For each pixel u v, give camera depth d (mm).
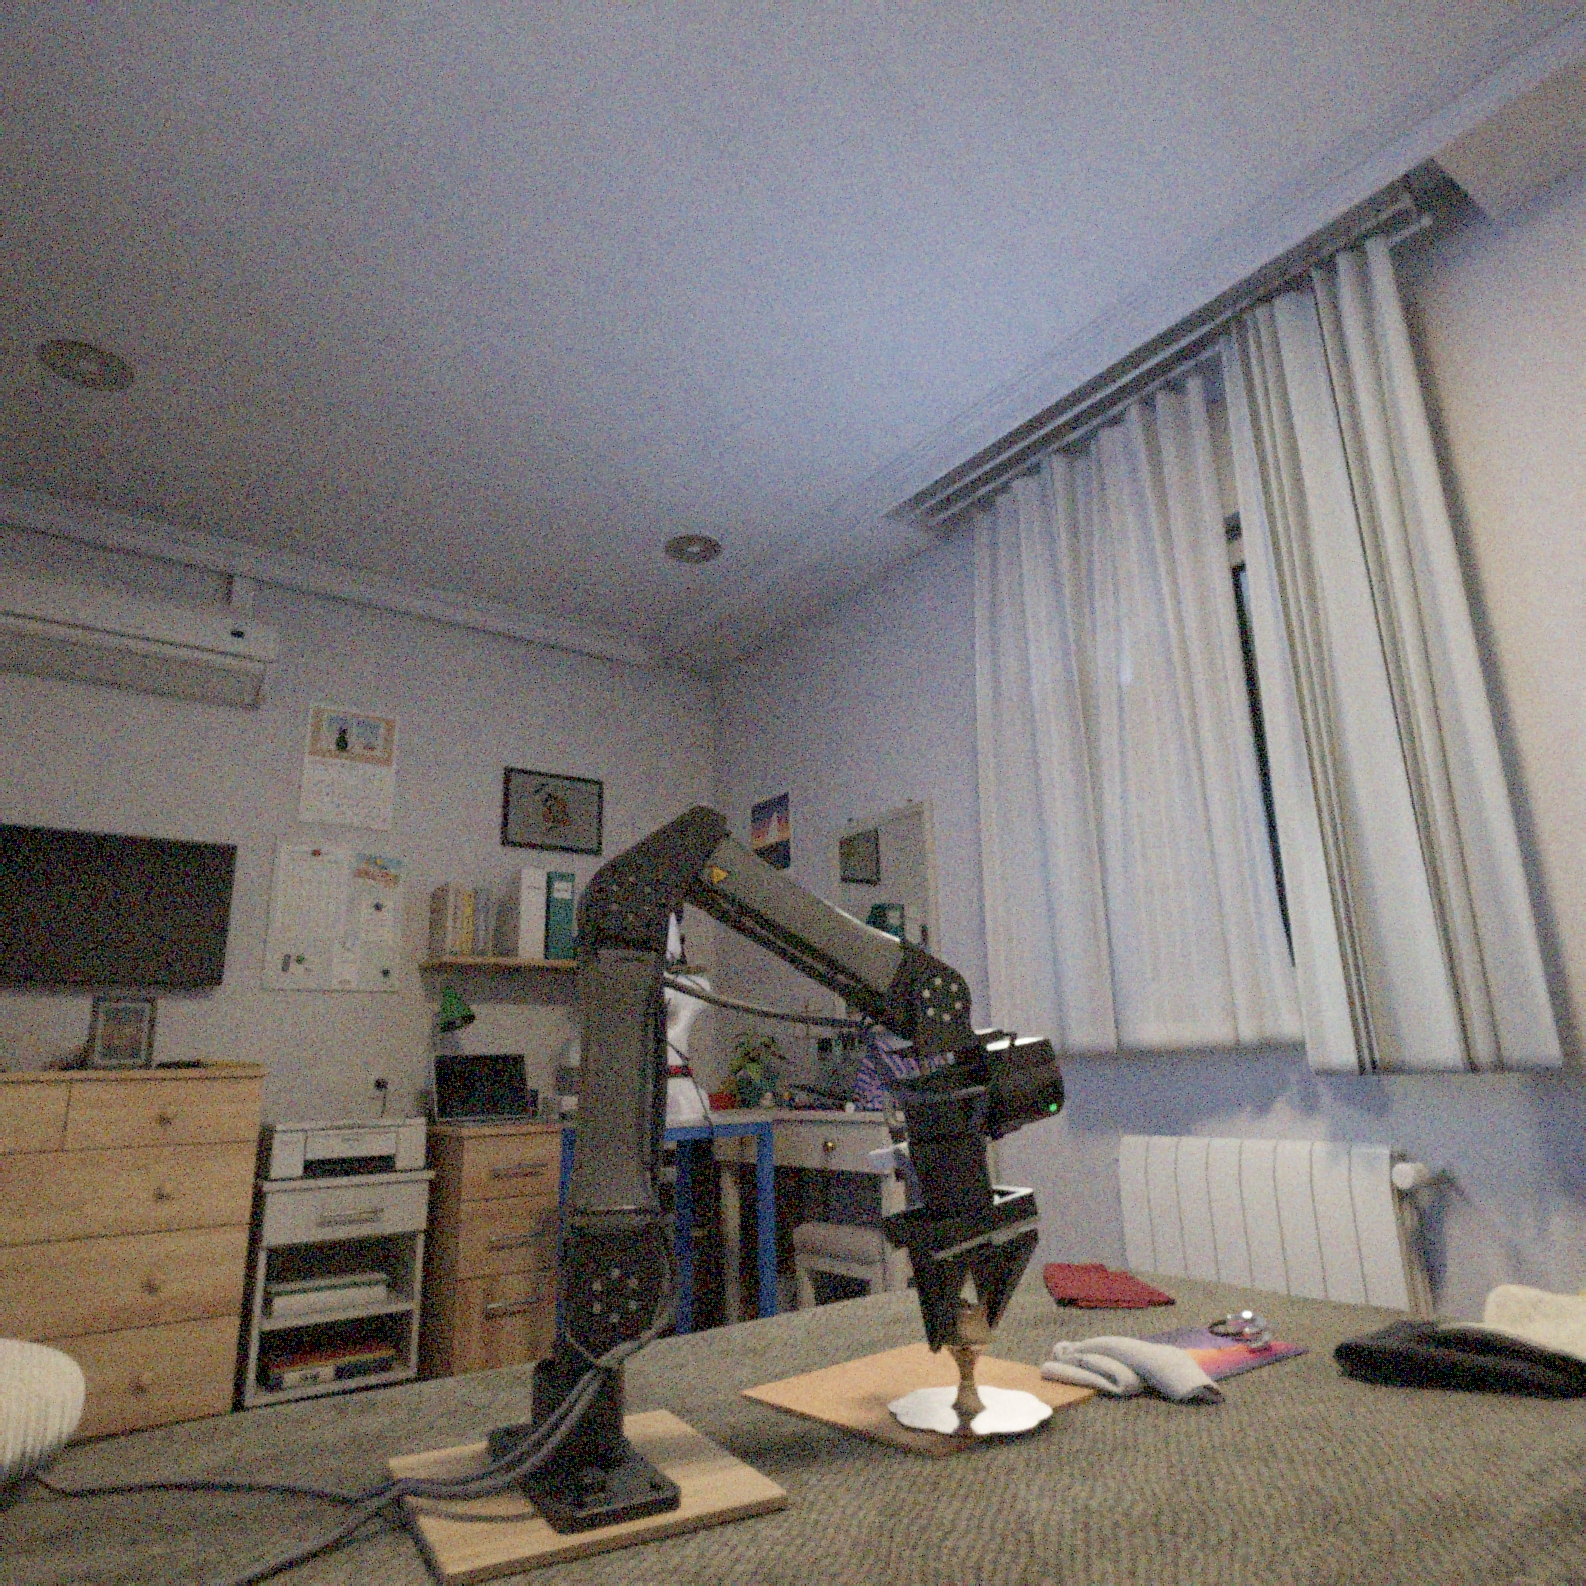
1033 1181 2897
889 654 3700
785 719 4170
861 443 3049
